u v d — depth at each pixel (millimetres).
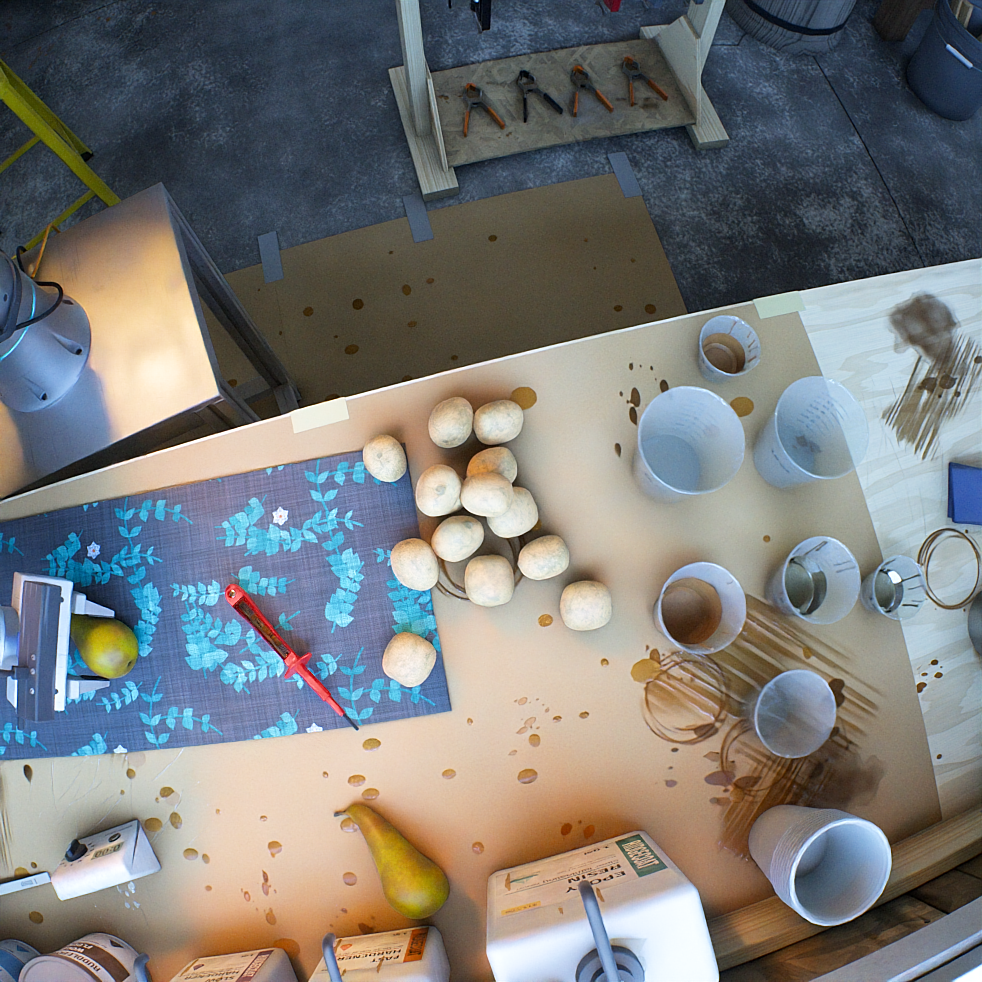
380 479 769
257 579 780
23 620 607
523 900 596
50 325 810
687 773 743
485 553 789
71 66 2008
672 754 747
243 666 762
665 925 515
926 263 1856
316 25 2012
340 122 1929
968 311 853
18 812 723
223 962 659
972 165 1936
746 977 590
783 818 667
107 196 1701
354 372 1775
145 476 805
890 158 1928
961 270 865
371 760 746
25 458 856
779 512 799
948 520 797
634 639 772
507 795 739
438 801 738
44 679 604
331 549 787
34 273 898
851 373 832
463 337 1793
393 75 1920
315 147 1912
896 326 846
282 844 726
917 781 736
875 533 794
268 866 720
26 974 580
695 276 1834
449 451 811
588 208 1867
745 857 723
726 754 746
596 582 755
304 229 1858
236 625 770
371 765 745
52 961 585
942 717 751
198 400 870
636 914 517
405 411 820
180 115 1946
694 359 834
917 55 1904
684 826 731
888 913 605
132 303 897
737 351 820
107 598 774
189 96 1961
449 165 1842
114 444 863
